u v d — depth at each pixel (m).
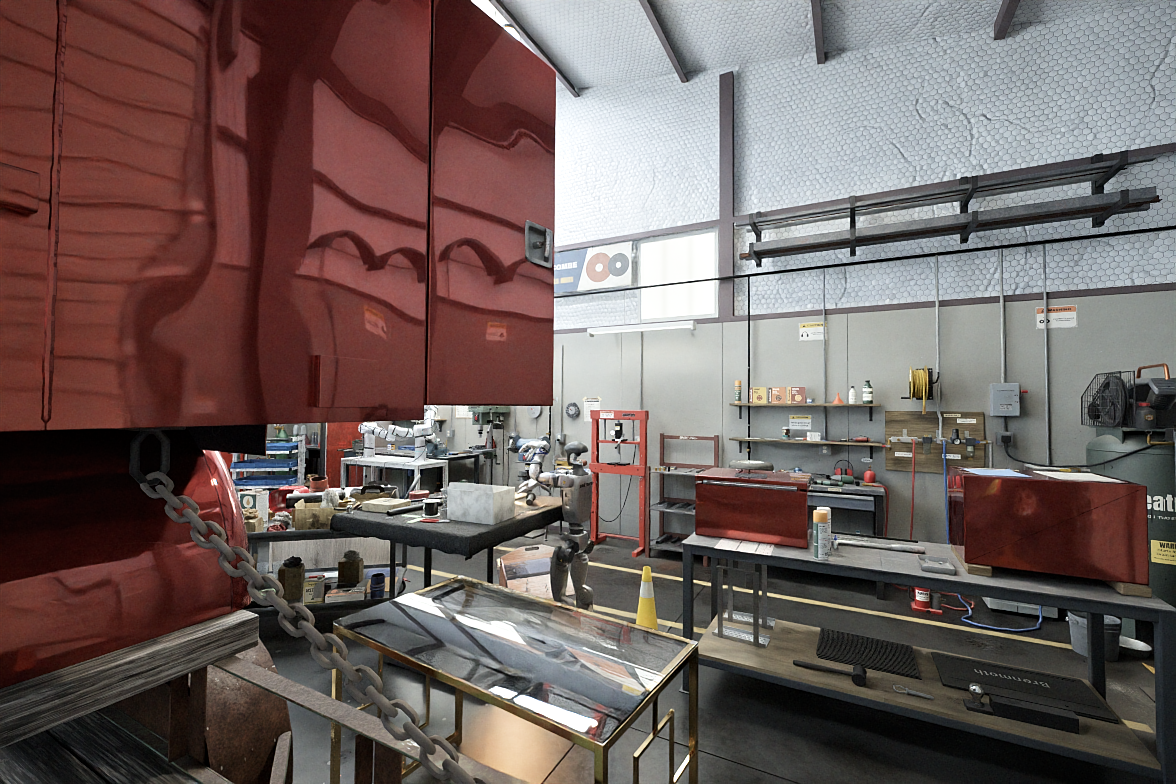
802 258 5.009
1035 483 2.157
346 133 1.015
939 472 4.340
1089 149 4.027
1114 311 3.865
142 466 1.408
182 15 0.767
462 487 2.677
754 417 5.095
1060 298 4.015
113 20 0.695
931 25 4.405
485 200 1.367
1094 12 4.023
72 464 1.294
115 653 1.213
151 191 0.731
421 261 1.190
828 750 2.238
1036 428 4.061
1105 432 3.587
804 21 4.612
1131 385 3.490
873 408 4.604
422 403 1.190
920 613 3.742
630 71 5.752
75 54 0.660
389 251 1.108
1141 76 3.897
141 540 1.311
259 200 0.865
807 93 5.032
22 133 0.618
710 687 2.734
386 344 1.099
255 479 5.649
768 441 4.797
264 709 1.577
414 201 1.173
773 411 5.011
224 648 1.361
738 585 2.786
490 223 1.380
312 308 0.949
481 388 1.348
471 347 1.322
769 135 5.193
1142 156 3.571
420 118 1.191
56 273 0.641
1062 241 3.978
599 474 5.900
